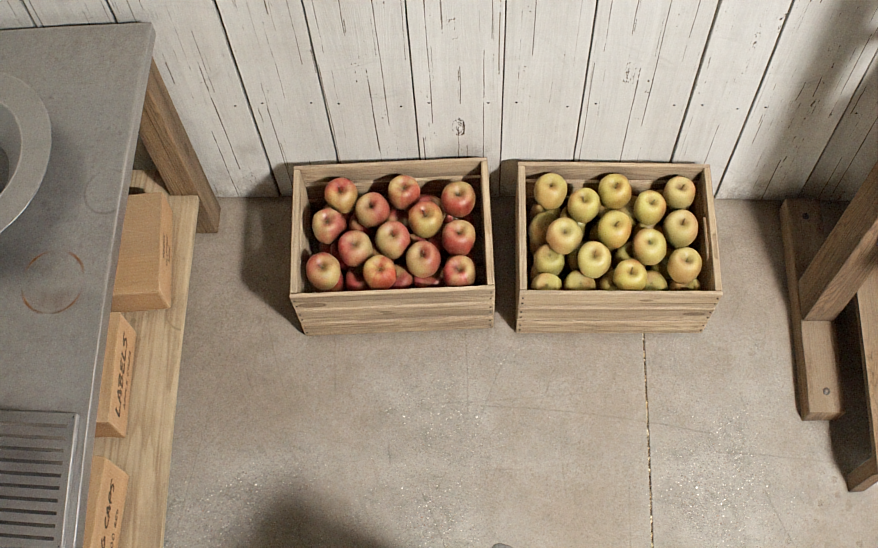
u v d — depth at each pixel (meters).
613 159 2.471
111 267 1.756
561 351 2.478
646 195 2.368
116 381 2.150
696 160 2.462
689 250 2.317
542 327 2.455
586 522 2.318
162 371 2.261
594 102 2.252
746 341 2.479
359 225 2.429
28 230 1.776
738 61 2.093
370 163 2.412
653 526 2.311
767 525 2.304
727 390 2.433
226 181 2.580
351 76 2.167
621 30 2.017
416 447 2.393
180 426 2.418
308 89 2.217
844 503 2.318
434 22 1.999
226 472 2.374
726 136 2.360
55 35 1.942
